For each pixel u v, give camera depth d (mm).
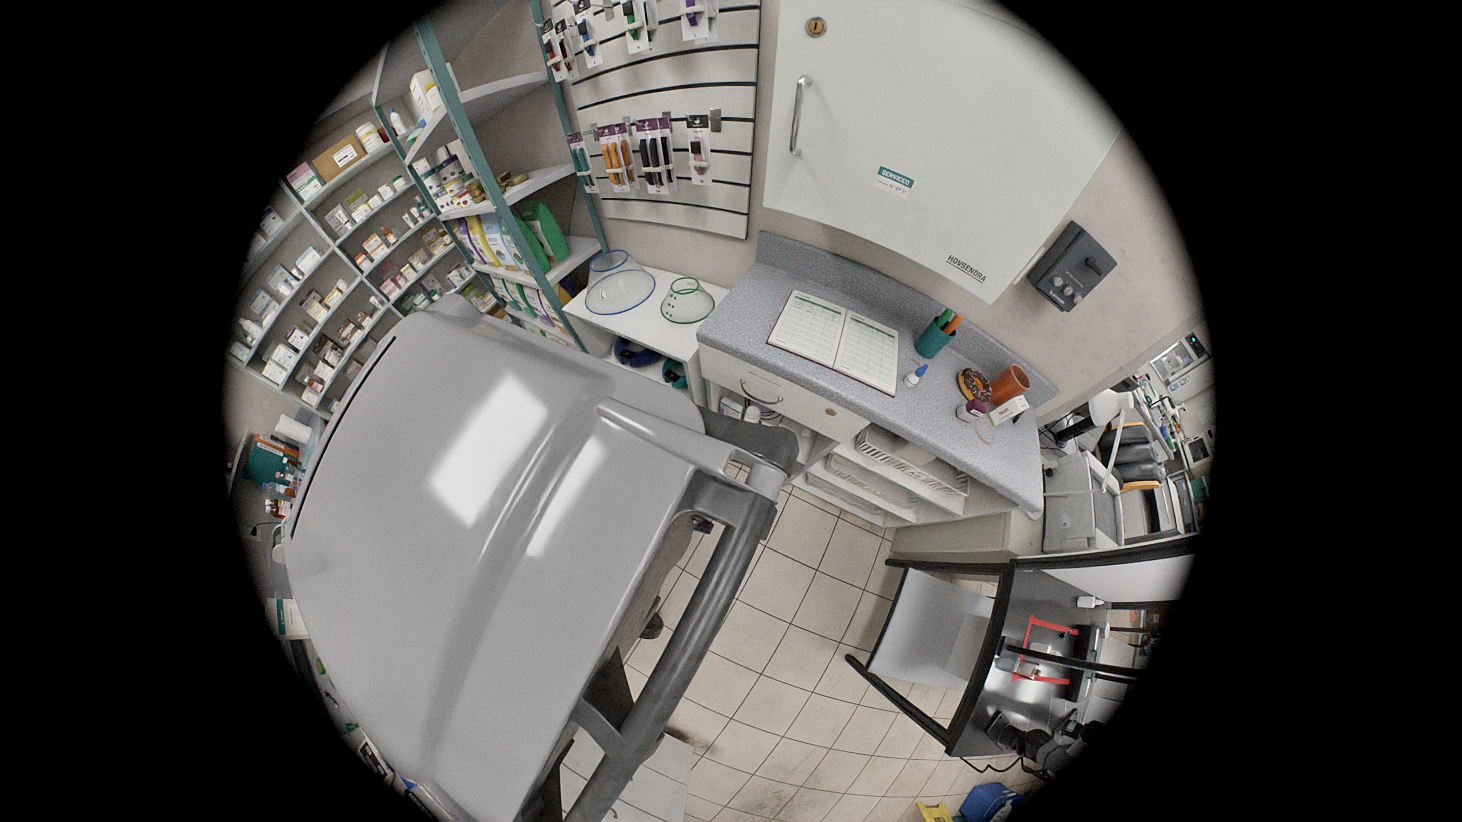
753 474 265
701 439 259
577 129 472
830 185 270
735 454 273
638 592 232
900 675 643
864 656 861
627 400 301
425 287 1012
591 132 450
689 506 265
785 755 621
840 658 871
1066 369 331
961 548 659
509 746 100
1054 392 379
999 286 229
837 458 938
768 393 615
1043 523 466
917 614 767
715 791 512
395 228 645
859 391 479
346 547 124
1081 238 139
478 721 108
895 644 718
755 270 659
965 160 144
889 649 711
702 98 329
